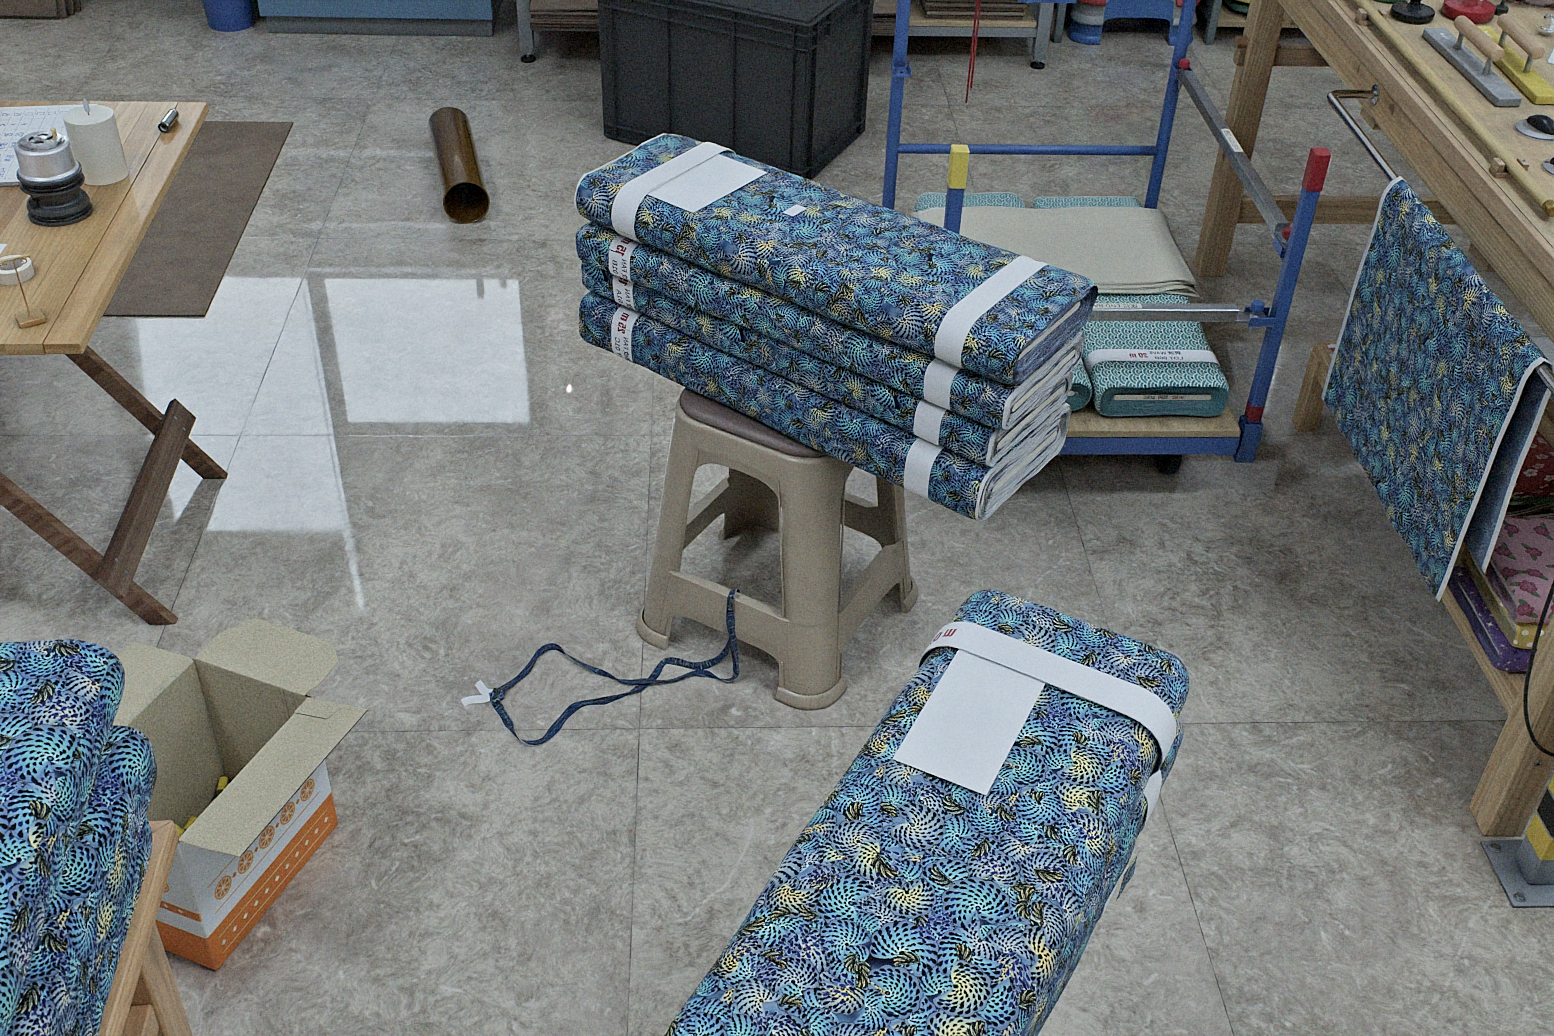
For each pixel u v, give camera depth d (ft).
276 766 6.711
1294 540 9.580
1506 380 6.989
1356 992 7.029
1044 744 4.725
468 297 11.548
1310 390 10.296
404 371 10.747
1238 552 9.471
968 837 4.443
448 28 15.424
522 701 8.298
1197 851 7.637
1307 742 8.238
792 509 7.753
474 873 7.398
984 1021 3.968
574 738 8.099
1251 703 8.454
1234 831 7.744
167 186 8.179
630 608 8.904
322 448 10.018
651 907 7.274
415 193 12.820
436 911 7.220
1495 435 7.100
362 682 8.373
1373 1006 6.975
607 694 8.358
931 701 4.840
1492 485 7.376
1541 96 8.298
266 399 10.430
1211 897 7.420
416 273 11.800
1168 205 13.065
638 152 7.862
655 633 8.635
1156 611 9.022
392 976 6.939
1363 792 7.974
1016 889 4.299
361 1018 6.769
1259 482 10.039
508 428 10.255
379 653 8.552
